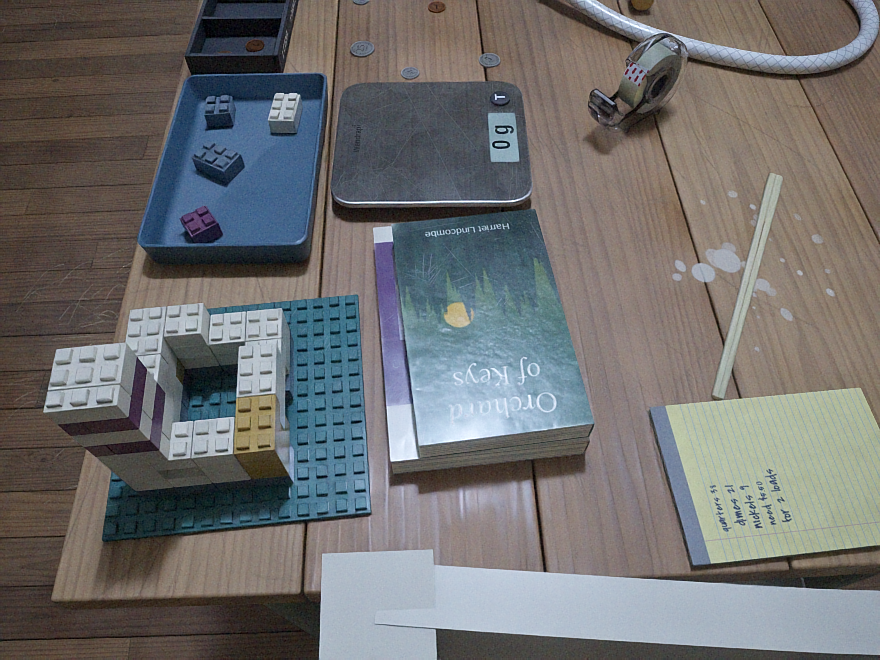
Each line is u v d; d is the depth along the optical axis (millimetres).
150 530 415
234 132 607
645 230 546
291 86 617
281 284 521
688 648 199
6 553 1141
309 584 404
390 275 496
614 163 586
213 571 409
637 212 556
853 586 1099
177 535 420
